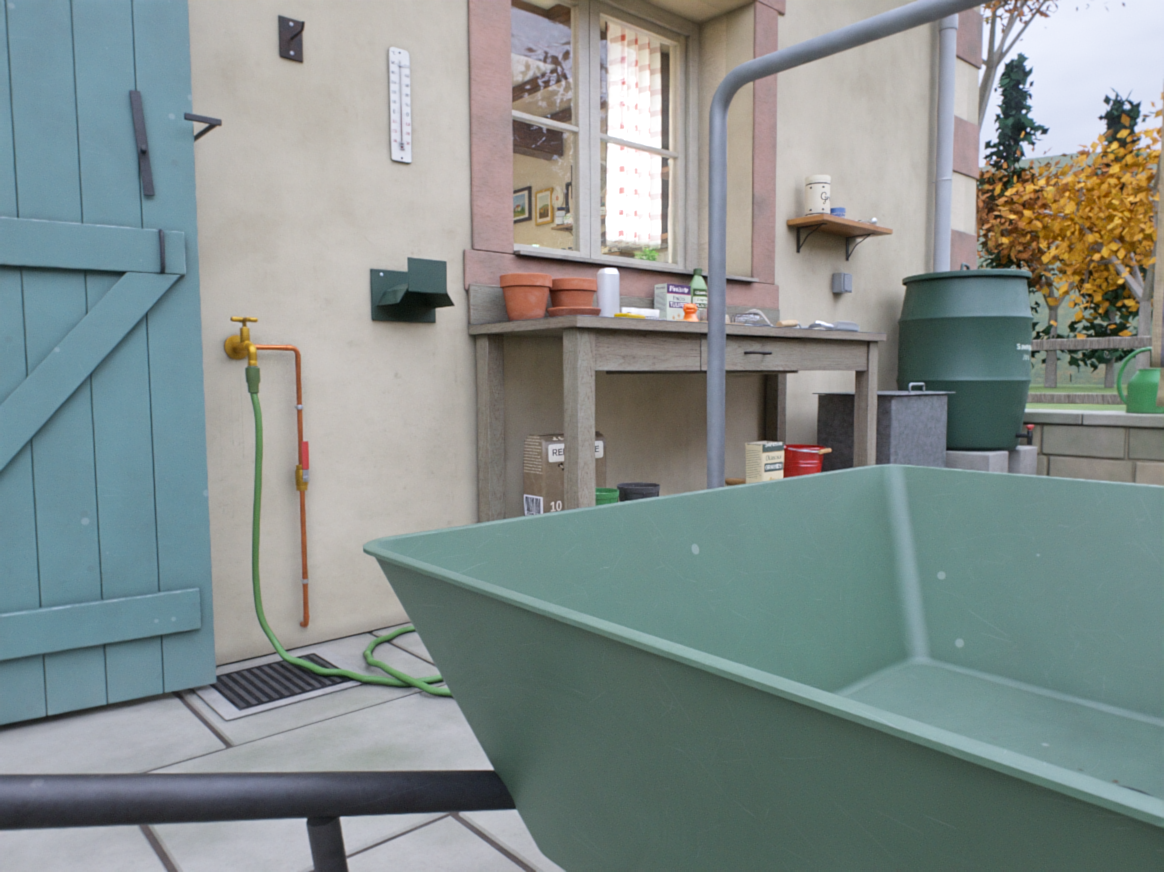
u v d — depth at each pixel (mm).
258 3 2000
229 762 1512
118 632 1719
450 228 2390
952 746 280
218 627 2017
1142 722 850
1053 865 276
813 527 995
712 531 879
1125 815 249
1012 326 3605
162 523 1768
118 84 1674
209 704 1770
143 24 1692
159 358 1746
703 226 3503
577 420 2124
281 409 2091
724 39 3366
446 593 543
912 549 1088
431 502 2398
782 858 390
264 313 2050
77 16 1629
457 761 1512
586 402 2137
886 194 3997
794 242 3517
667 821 457
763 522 938
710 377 1431
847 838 349
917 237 4224
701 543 863
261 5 2005
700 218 3512
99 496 1700
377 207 2235
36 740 1607
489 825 1294
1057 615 944
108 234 1665
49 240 1611
